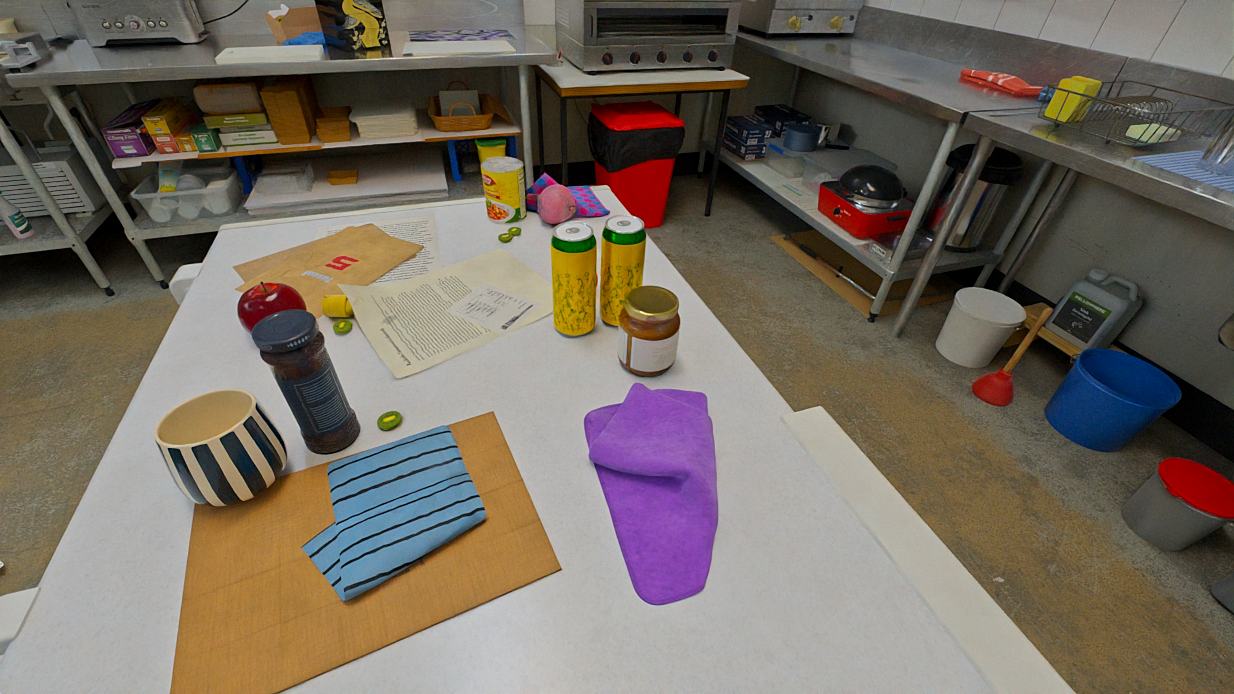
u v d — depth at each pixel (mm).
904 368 2051
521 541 475
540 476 536
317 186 2420
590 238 636
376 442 563
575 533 487
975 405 1900
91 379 1848
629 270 674
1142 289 1883
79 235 2088
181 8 2071
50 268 2409
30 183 1916
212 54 1991
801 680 396
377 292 771
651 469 508
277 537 469
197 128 2118
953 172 2162
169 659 391
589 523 496
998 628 426
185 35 2122
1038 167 2142
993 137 1621
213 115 2094
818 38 2789
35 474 1529
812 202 2629
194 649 394
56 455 1585
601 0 2330
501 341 706
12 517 1417
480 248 903
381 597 431
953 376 2023
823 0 2683
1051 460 1707
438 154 2798
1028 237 2120
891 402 1898
